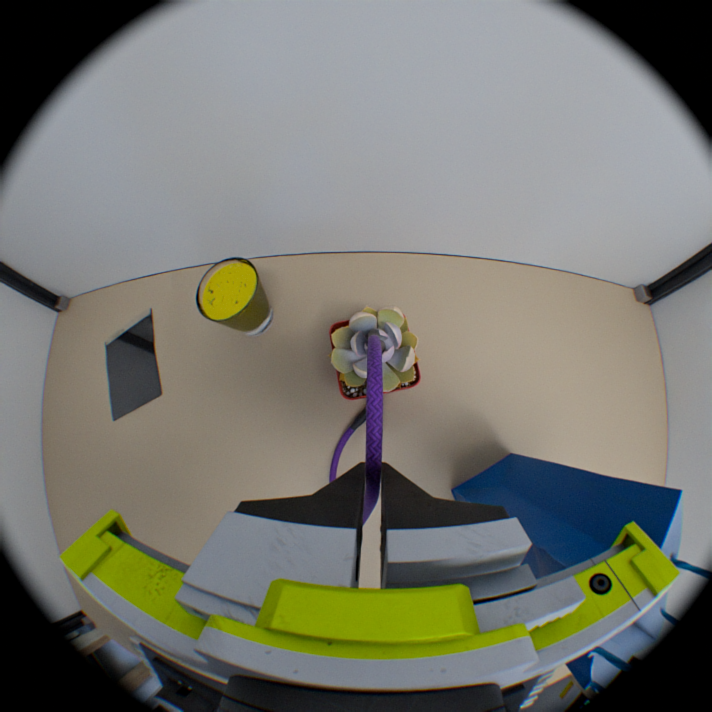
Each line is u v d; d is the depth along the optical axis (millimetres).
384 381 208
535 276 314
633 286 308
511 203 214
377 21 62
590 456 254
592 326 296
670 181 92
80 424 267
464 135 148
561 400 273
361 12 55
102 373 287
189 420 273
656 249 198
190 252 290
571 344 290
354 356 216
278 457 264
